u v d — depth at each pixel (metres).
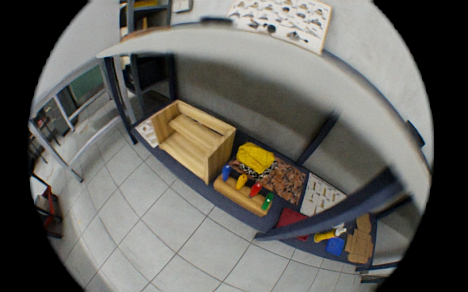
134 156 0.861
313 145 0.648
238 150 0.754
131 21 0.356
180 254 0.527
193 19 0.540
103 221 0.489
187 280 0.426
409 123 0.158
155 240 0.544
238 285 0.441
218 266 0.516
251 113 0.841
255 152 0.734
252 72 0.653
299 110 0.644
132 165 0.812
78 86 0.859
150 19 0.618
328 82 0.062
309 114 0.621
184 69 0.880
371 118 0.051
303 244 0.491
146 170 0.813
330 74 0.057
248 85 0.722
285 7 0.271
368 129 0.057
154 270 0.416
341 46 0.293
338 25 0.228
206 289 0.404
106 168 0.736
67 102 0.636
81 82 0.883
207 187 0.653
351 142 0.533
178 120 0.715
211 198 0.620
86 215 0.444
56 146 0.620
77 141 0.791
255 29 0.368
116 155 0.829
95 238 0.379
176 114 0.719
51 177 0.390
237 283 0.450
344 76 0.051
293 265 0.521
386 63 0.165
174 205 0.708
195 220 0.675
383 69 0.196
